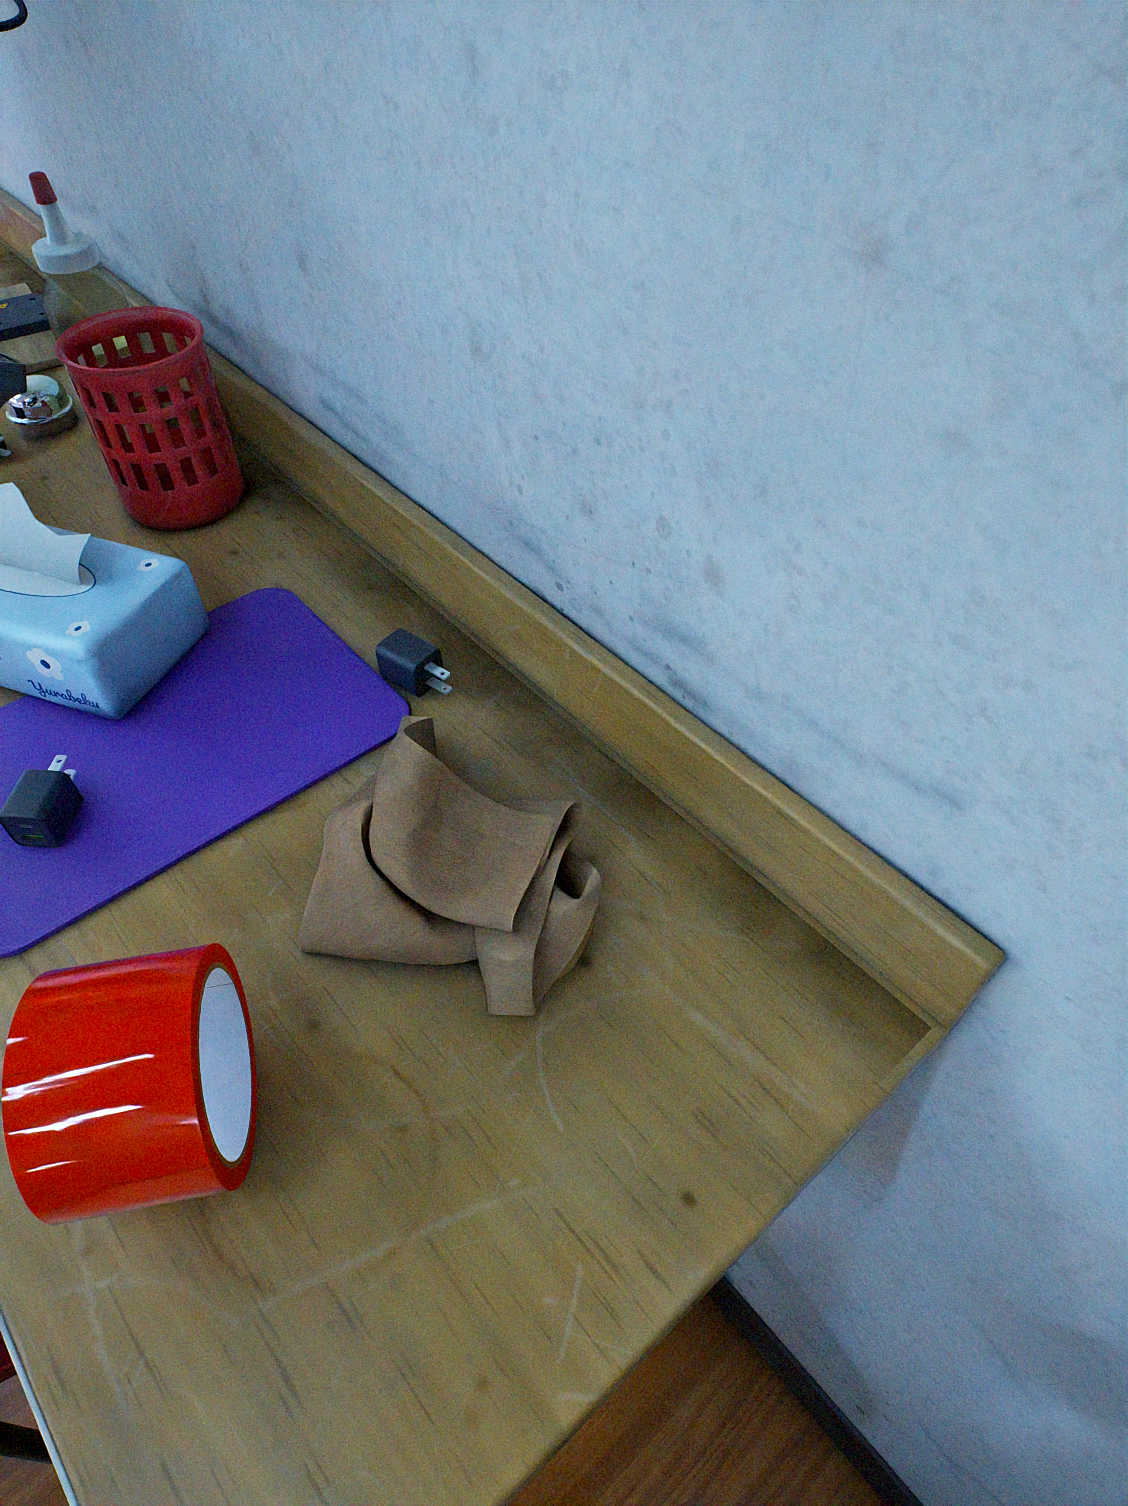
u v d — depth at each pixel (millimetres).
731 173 319
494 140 399
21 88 823
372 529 669
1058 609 306
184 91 592
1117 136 230
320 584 661
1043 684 325
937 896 423
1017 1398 610
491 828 469
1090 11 222
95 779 537
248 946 470
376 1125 412
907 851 424
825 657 402
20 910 480
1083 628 303
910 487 327
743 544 406
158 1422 341
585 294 404
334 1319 363
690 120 321
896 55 260
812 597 390
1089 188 241
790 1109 416
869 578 361
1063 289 257
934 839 406
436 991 454
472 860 458
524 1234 383
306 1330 360
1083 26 225
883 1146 579
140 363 686
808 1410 970
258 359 717
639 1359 357
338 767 545
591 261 391
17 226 999
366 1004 450
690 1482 937
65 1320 362
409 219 475
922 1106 521
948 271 279
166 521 691
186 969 357
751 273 333
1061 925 374
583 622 542
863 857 434
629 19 319
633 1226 385
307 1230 383
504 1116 414
